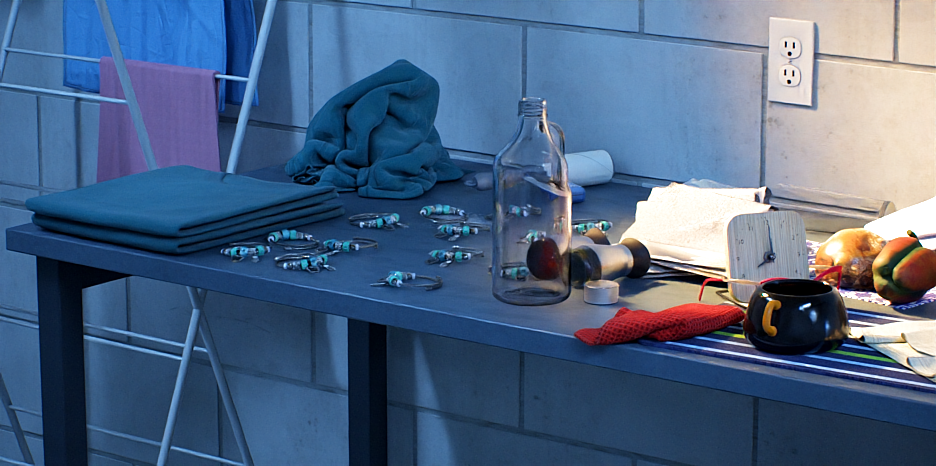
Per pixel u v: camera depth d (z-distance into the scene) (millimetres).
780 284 2998
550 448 4032
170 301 4462
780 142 3695
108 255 3455
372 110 3813
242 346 4380
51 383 3606
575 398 3987
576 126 3899
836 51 3615
